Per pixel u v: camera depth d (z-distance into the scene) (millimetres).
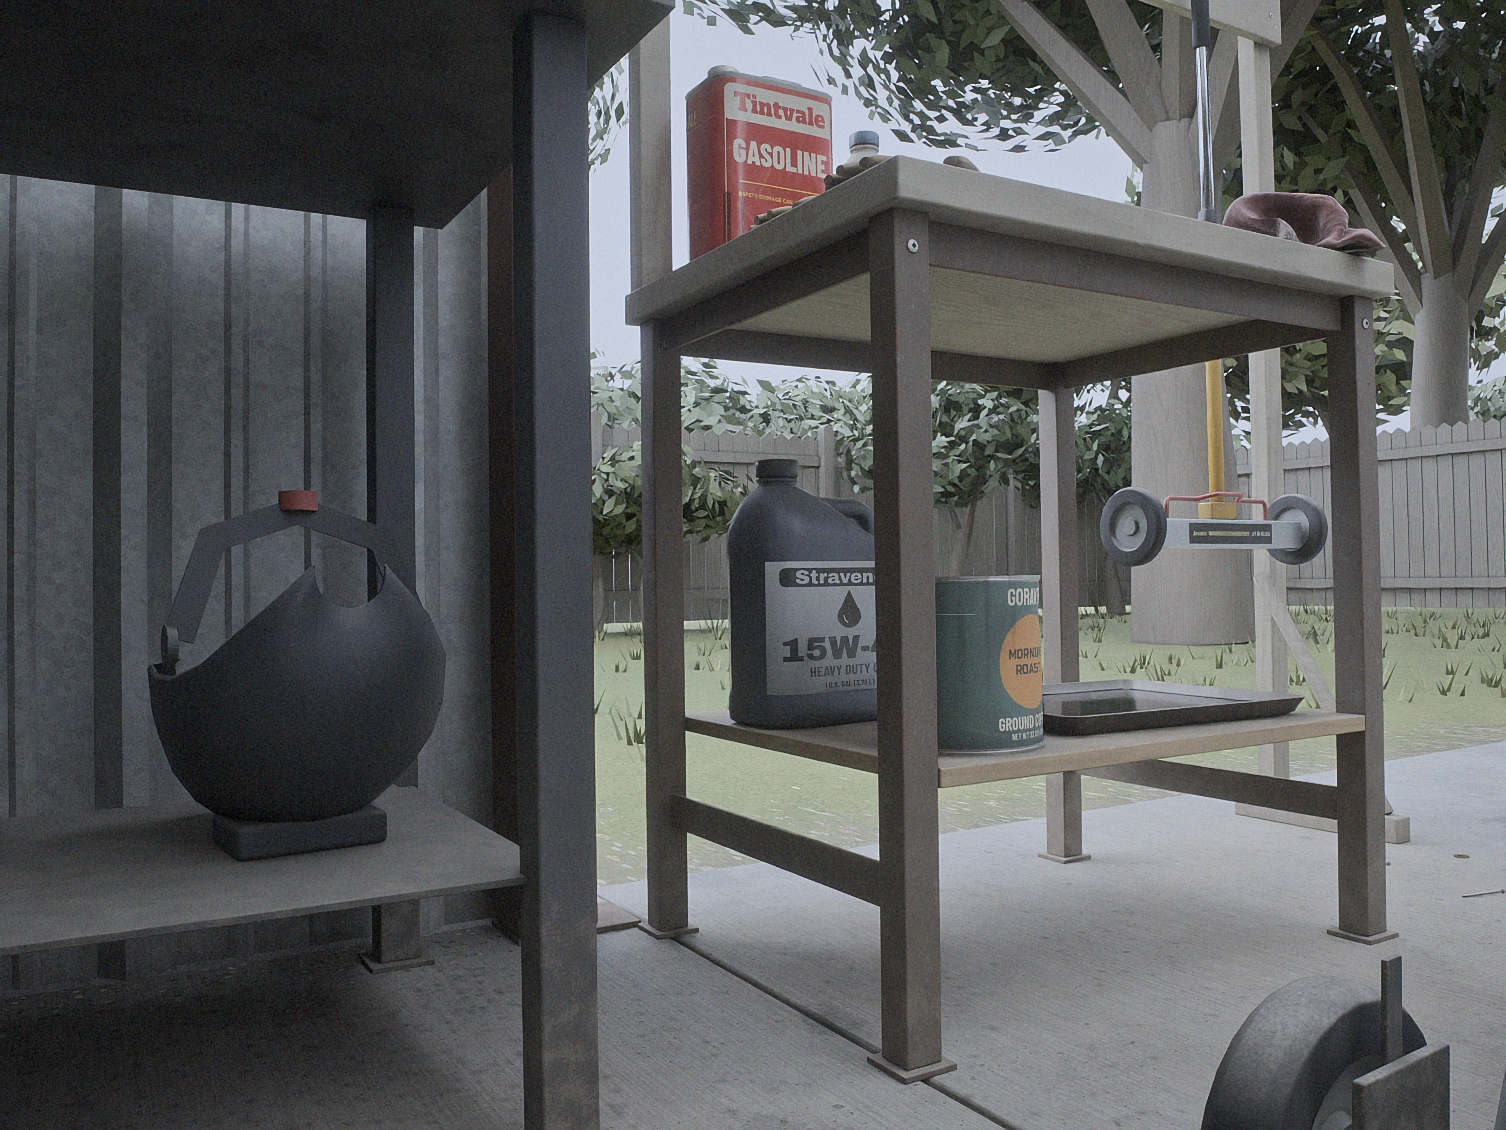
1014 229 1080
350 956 1342
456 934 1423
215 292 1349
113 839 1017
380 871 898
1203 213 1878
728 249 1237
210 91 999
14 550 1237
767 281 1221
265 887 852
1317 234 1336
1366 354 1353
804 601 1303
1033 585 1118
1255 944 1334
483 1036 1100
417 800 1193
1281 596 2052
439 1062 1040
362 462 1429
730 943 1378
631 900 1570
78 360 1276
